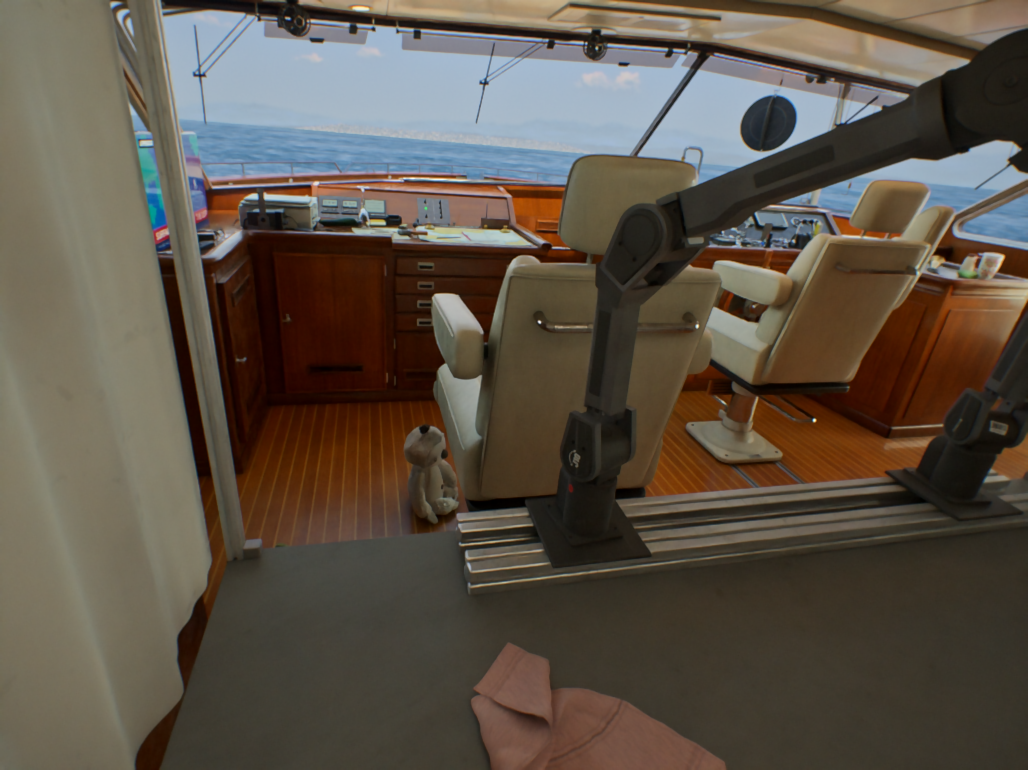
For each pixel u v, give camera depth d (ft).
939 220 6.696
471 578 2.163
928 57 8.157
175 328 6.520
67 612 1.155
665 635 2.099
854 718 1.842
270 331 8.881
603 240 3.366
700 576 2.413
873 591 2.413
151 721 1.622
